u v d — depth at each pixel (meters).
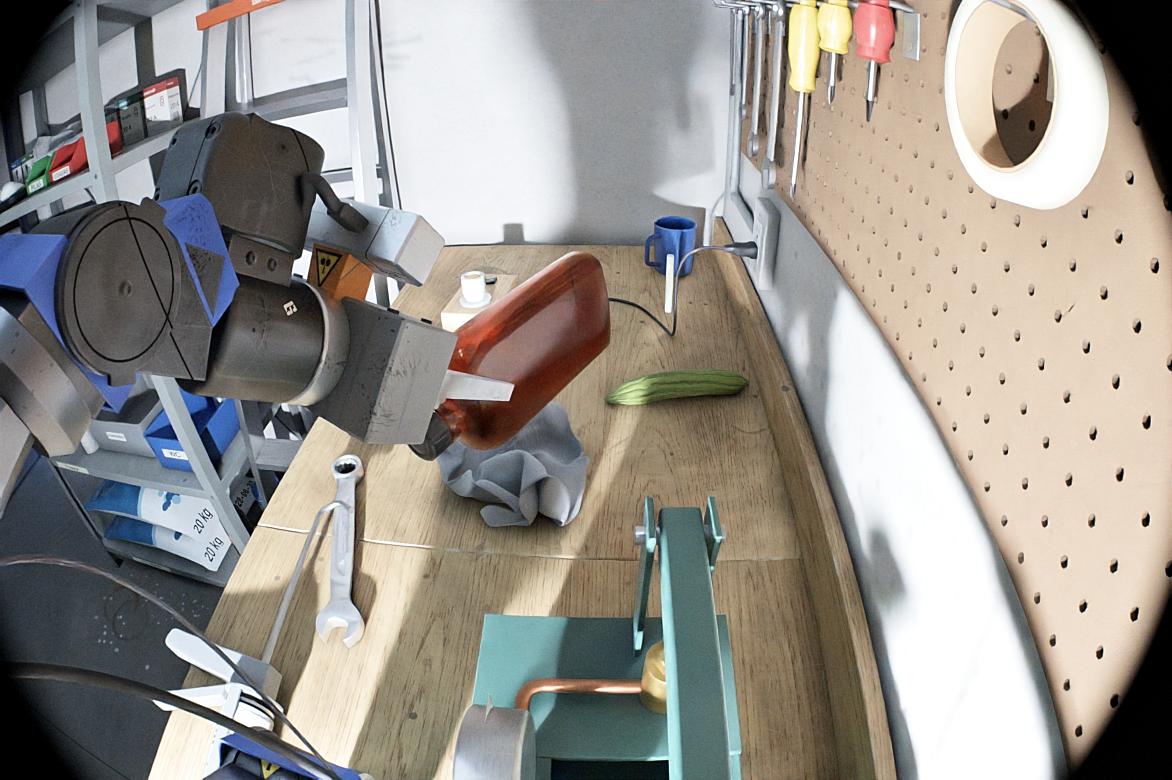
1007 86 0.194
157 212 0.138
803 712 0.407
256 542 0.572
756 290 0.888
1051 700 0.161
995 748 0.192
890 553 0.388
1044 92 0.164
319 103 0.895
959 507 0.294
